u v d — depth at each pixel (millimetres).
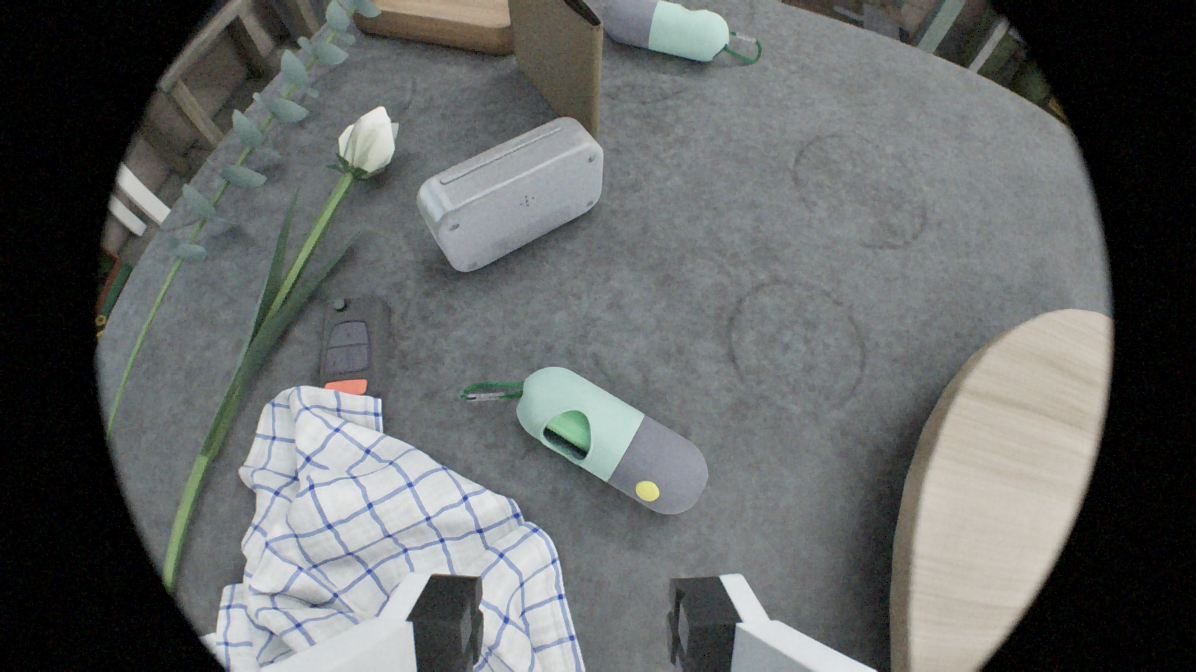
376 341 249
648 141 331
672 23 337
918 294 292
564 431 225
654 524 232
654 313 278
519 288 281
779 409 258
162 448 231
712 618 72
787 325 278
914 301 289
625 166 321
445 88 345
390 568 216
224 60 1449
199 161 1424
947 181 333
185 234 287
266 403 246
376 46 365
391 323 268
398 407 249
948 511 189
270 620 162
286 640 156
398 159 316
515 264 287
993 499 191
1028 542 183
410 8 381
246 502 225
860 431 255
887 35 1488
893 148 343
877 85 372
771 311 282
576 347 267
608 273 287
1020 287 299
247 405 245
